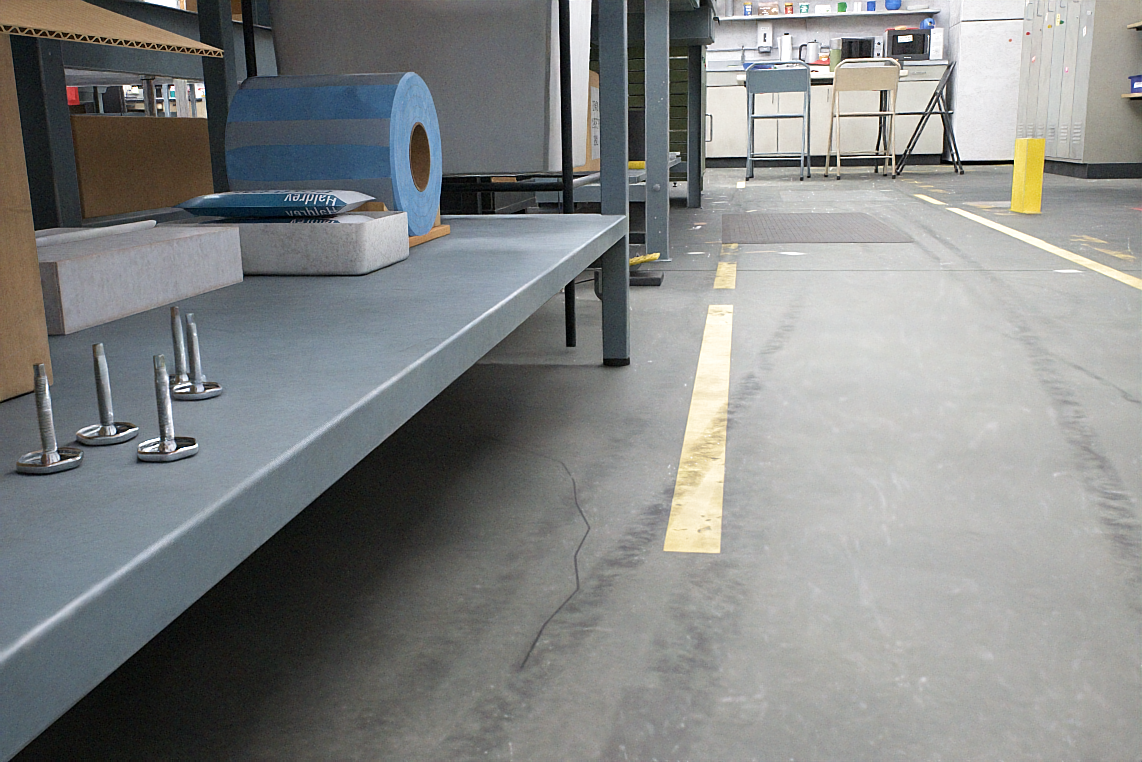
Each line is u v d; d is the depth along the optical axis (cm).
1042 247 322.3
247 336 71.6
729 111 989.4
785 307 225.2
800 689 72.4
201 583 38.0
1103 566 91.4
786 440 129.8
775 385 157.4
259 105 122.2
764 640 79.3
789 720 68.6
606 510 107.1
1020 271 272.0
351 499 111.8
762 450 125.9
